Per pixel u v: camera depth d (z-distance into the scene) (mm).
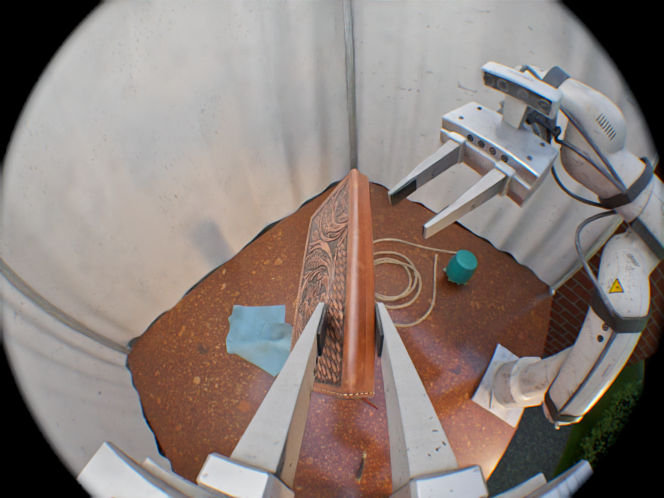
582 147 91
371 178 892
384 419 352
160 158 349
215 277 628
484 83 134
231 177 533
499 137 142
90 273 292
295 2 288
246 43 313
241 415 366
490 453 237
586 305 578
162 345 471
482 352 411
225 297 578
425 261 610
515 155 129
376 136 722
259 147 551
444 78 404
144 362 428
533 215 450
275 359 456
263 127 514
